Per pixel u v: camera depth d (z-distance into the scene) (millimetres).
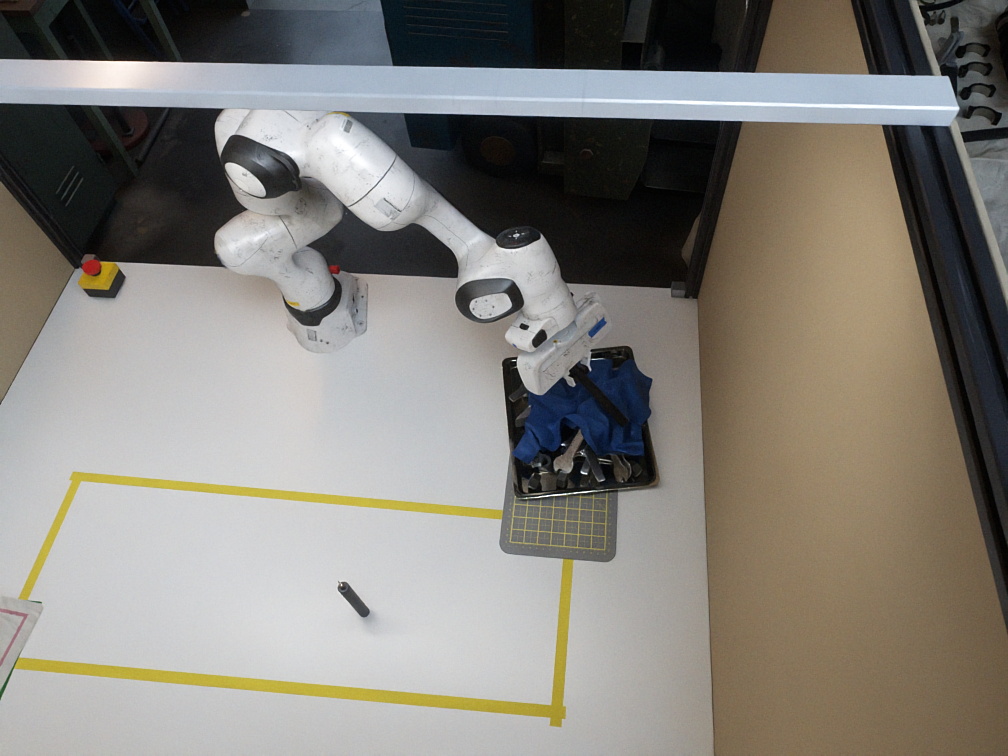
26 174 2453
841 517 674
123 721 1256
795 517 818
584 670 1261
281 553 1403
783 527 863
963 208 467
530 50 2387
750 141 1186
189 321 1722
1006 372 403
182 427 1567
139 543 1430
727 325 1291
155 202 2984
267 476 1493
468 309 1199
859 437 642
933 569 495
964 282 436
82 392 1629
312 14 3656
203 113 3278
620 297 1693
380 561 1385
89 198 2761
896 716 538
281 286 1482
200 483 1492
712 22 3444
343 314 1606
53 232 1717
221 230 1348
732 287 1266
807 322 816
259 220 1348
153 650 1318
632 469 1422
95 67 572
